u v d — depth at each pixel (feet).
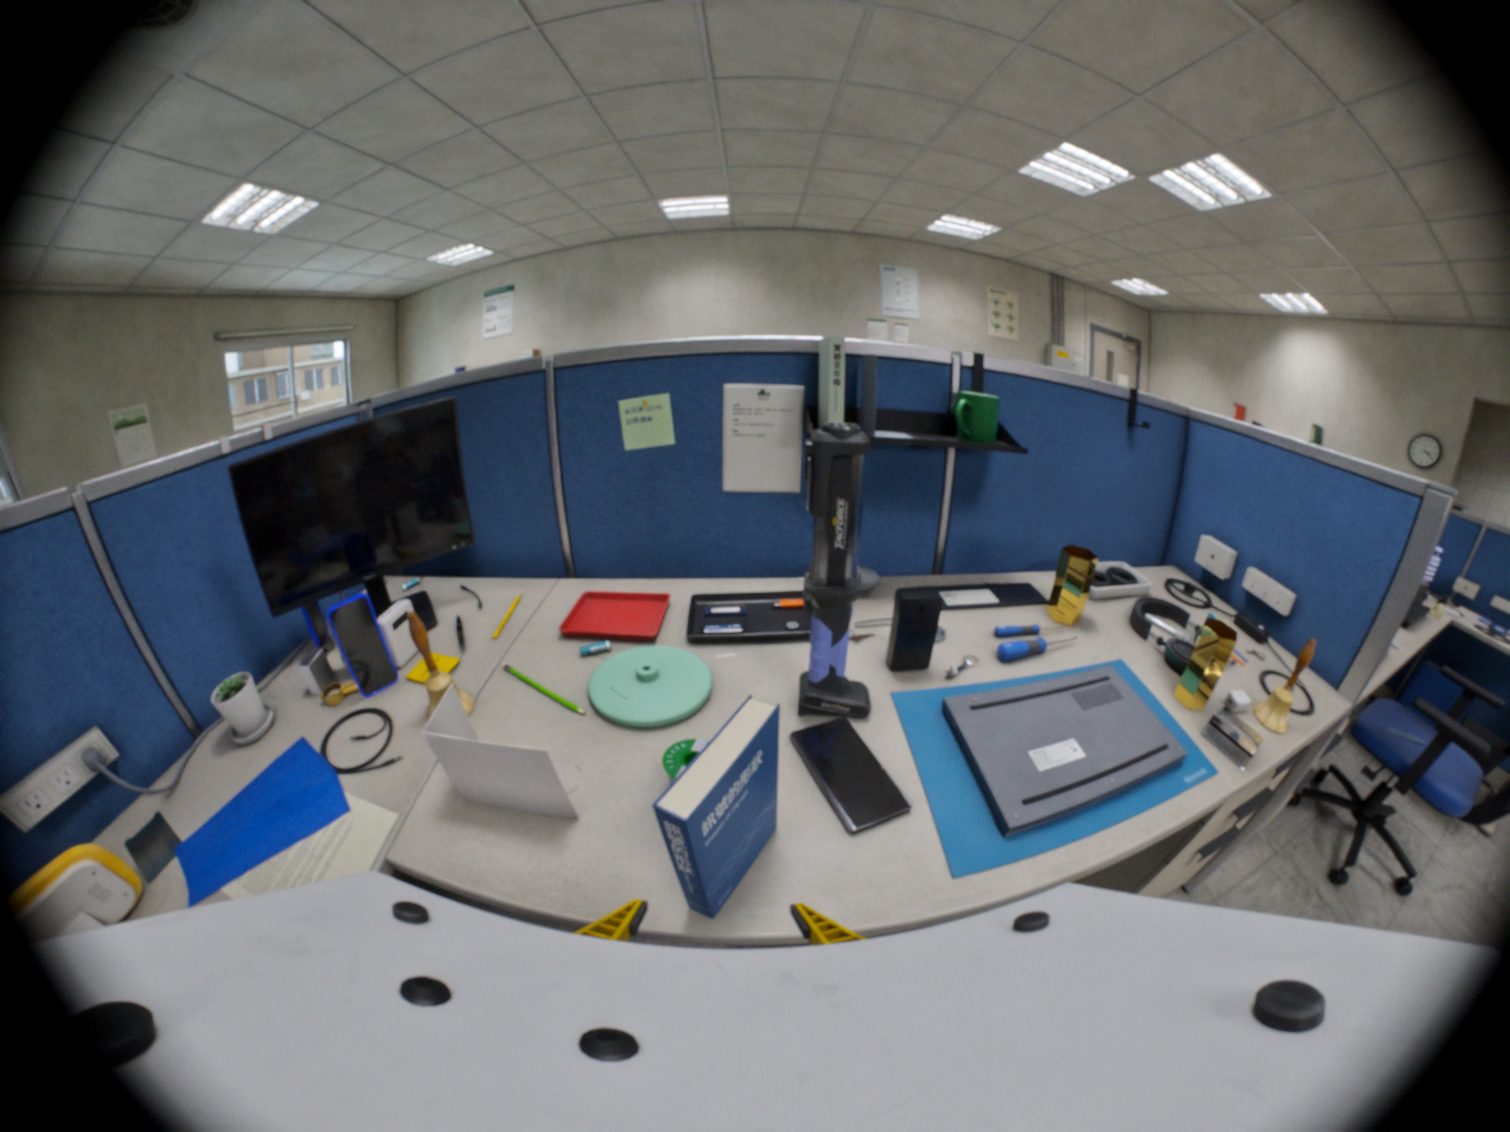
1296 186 2.020
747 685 2.059
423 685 1.834
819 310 14.030
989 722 1.657
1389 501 0.884
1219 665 1.402
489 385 2.659
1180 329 11.683
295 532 1.620
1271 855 1.871
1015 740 1.541
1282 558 1.824
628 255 12.936
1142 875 1.741
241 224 2.850
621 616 2.577
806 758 1.598
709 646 2.341
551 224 9.839
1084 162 4.735
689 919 0.996
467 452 2.833
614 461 2.929
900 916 0.985
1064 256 10.613
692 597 2.693
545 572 3.223
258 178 2.155
